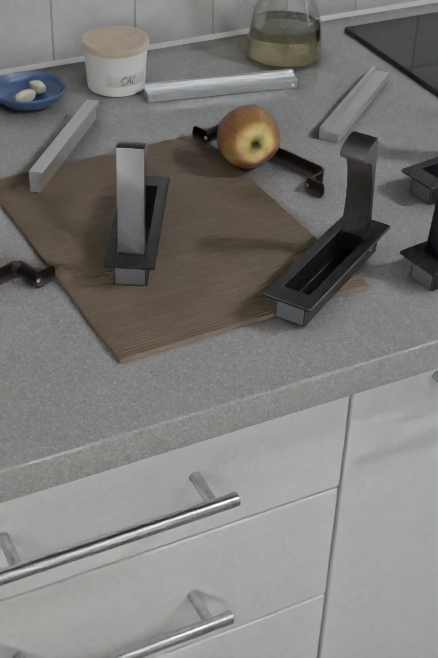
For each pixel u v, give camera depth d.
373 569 1.125
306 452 0.978
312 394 0.878
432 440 1.050
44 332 0.906
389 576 1.145
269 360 0.885
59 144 1.104
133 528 0.875
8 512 0.861
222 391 0.854
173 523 0.884
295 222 1.041
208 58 1.336
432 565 1.170
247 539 1.009
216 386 0.858
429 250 0.967
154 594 0.994
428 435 1.043
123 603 0.982
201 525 0.970
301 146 1.167
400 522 1.101
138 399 0.844
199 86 1.251
